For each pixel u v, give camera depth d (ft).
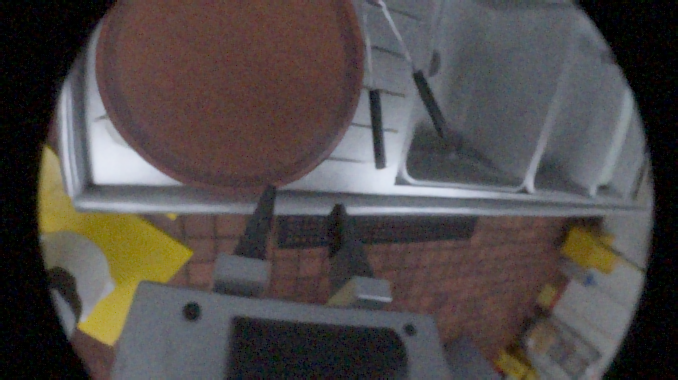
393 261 6.278
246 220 4.581
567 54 1.921
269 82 0.708
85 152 1.118
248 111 0.720
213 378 0.247
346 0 0.683
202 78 0.646
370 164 1.704
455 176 2.197
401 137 1.701
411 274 6.708
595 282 9.037
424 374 0.359
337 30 0.709
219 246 4.597
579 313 9.498
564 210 2.630
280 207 1.487
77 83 0.941
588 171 2.943
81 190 1.104
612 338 8.056
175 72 0.617
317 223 5.068
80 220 1.364
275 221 4.778
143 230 1.532
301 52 0.703
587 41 2.358
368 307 0.431
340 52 0.738
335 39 0.718
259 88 0.705
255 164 0.787
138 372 0.218
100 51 0.528
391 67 1.488
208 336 0.270
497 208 2.178
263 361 0.246
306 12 0.664
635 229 7.740
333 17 0.691
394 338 0.334
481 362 8.061
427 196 1.988
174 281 4.555
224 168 0.760
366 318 0.376
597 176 2.857
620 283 8.124
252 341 0.253
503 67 2.508
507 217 7.186
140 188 1.286
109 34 0.521
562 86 2.047
